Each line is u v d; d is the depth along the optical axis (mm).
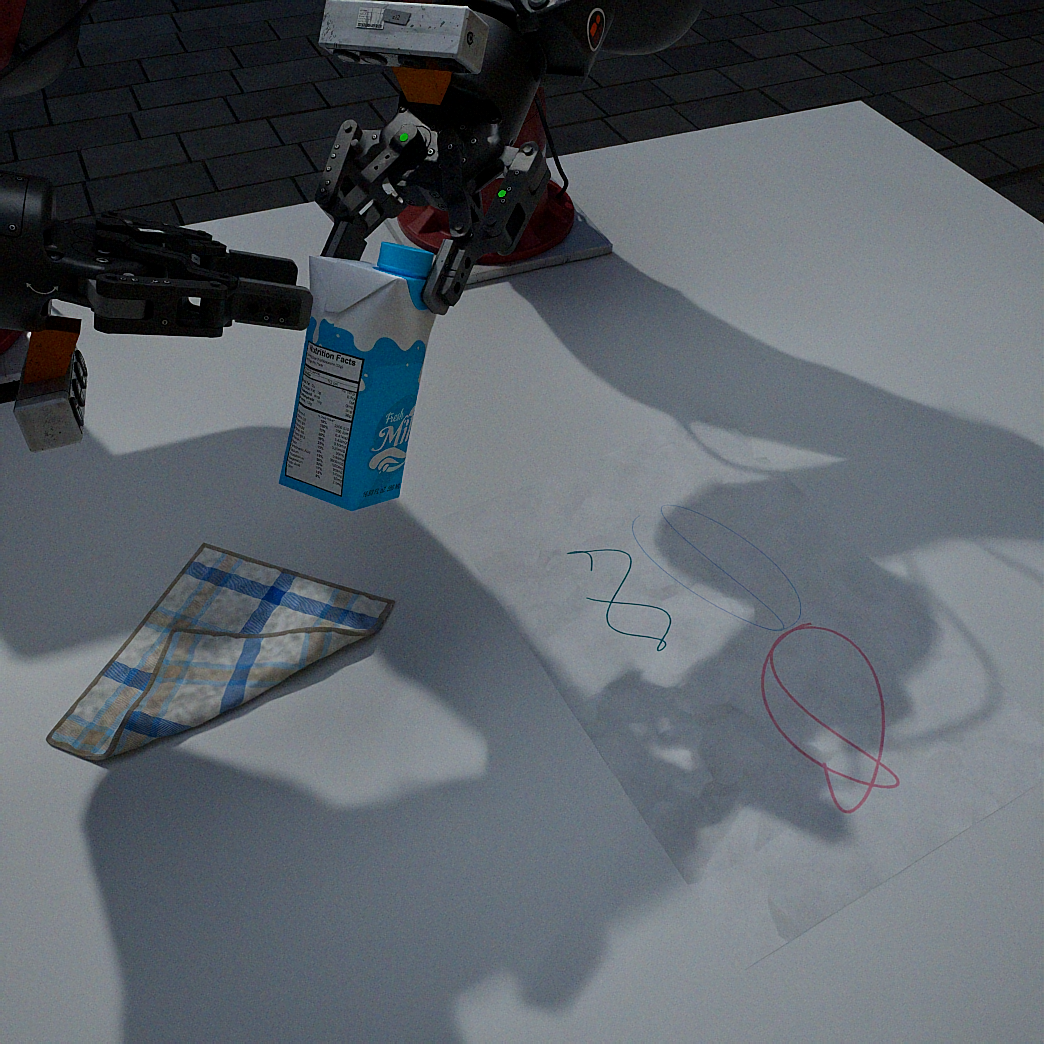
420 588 769
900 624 756
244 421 899
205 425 894
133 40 3434
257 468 857
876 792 658
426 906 598
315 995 561
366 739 676
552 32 553
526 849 625
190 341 979
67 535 798
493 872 614
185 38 3463
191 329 459
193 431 888
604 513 830
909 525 830
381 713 690
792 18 3742
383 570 781
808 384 957
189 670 704
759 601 769
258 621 739
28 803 637
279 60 3354
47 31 711
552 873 614
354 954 578
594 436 897
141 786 648
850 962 582
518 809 643
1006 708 706
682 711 698
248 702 694
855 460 884
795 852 628
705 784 659
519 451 881
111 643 726
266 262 534
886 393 951
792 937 591
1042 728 696
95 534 799
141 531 803
